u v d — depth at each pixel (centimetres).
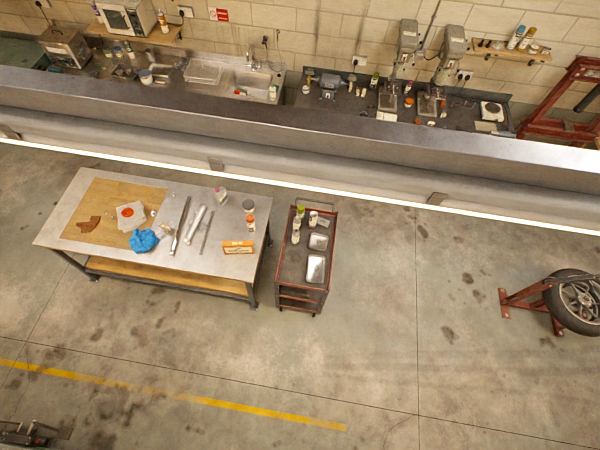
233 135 56.3
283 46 347.8
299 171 57.0
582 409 293.4
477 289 345.6
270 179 61.3
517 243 374.7
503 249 370.2
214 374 296.5
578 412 292.1
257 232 272.5
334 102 348.1
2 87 55.4
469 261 361.3
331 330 319.4
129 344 306.4
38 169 401.4
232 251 257.0
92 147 62.1
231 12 326.0
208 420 278.9
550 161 51.0
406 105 345.6
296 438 274.8
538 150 52.0
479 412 289.2
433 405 290.6
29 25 376.4
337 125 53.1
